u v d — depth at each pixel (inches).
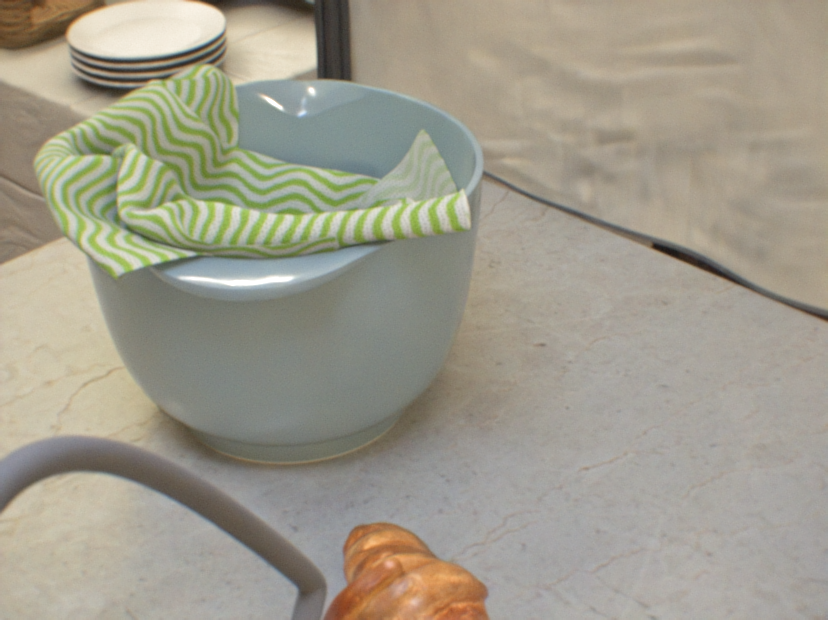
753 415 34.84
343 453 33.80
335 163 37.00
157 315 30.40
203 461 33.64
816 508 31.94
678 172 40.29
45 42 68.22
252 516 12.77
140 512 32.14
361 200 36.26
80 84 63.95
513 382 36.12
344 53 46.75
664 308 38.84
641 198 41.36
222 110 35.84
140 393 35.90
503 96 43.30
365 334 30.53
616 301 39.15
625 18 39.22
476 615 27.03
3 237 69.70
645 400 35.42
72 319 38.74
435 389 35.91
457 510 32.12
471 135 33.54
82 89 63.49
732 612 29.30
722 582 30.04
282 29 68.83
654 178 40.84
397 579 27.15
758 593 29.74
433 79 45.67
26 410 35.34
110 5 72.10
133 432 34.58
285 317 29.72
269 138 36.79
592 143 41.64
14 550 31.08
